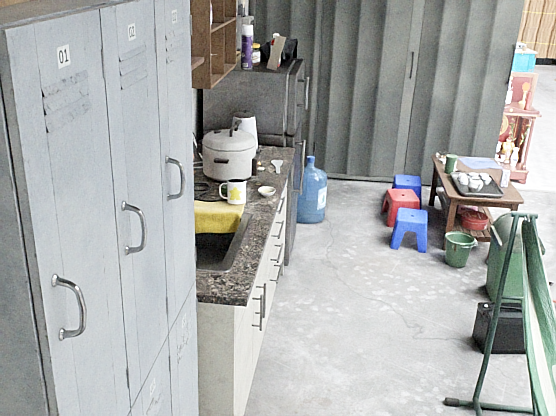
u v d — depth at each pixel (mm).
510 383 2955
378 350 3164
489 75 4965
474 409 2778
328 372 2986
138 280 1345
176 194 1514
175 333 1709
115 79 1118
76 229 1003
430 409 2768
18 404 992
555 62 12015
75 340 1036
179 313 1736
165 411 1670
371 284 3787
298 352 3126
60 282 933
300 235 4399
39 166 864
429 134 5215
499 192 4127
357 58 5032
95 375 1139
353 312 3488
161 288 1532
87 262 1059
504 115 5756
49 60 867
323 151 5396
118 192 1180
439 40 4896
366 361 3076
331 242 4311
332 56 5051
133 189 1264
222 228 2635
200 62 2611
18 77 790
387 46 4976
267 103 3476
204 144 2925
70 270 993
